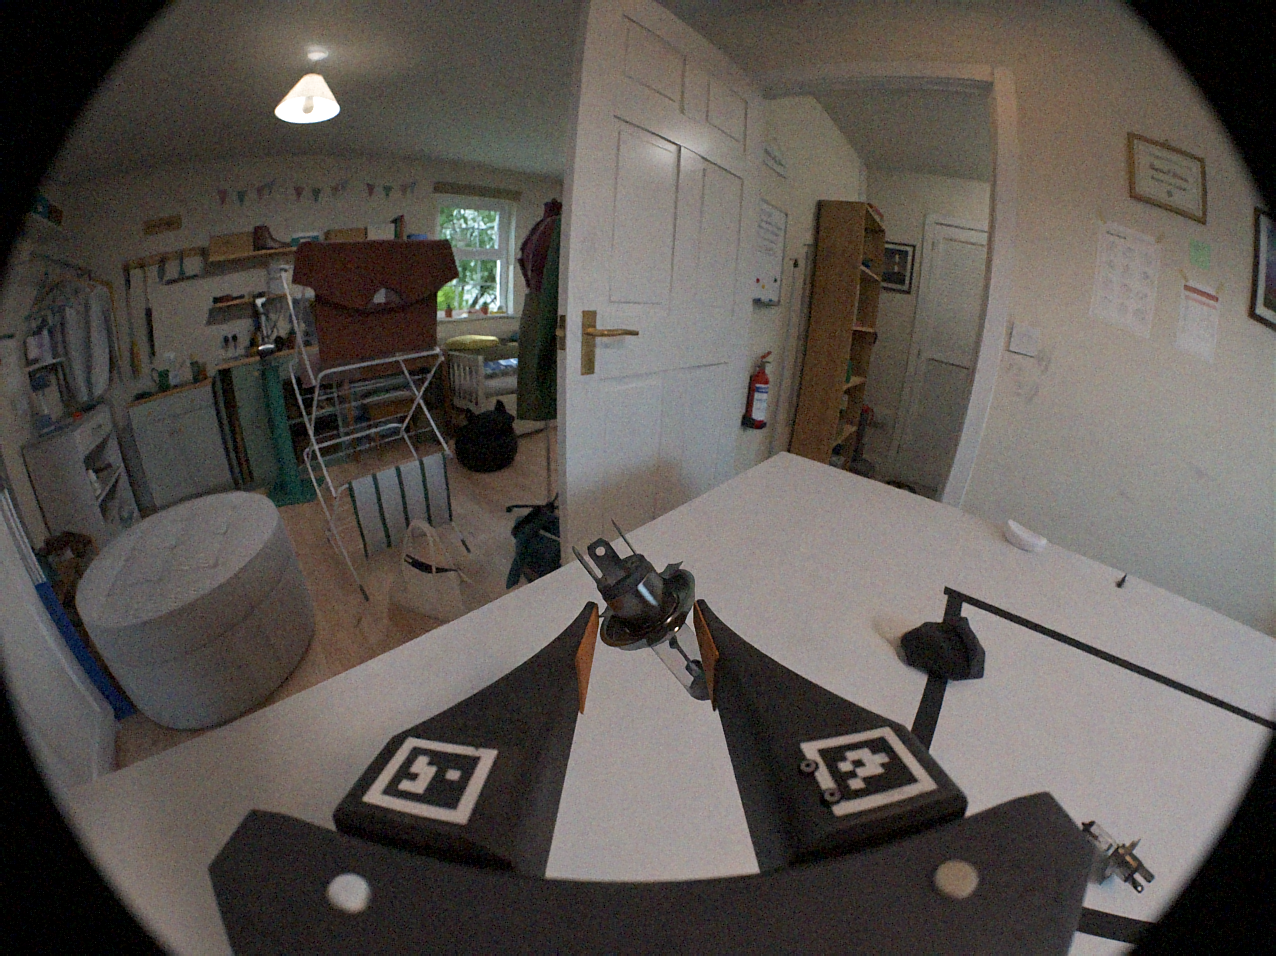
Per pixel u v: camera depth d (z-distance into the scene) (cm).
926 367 277.2
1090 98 48.5
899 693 35.2
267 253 198.8
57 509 81.6
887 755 5.7
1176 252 49.0
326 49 93.4
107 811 9.5
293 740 24.7
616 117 78.5
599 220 86.2
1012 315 91.7
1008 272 87.6
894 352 289.6
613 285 96.6
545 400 119.3
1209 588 56.9
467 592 152.0
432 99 169.9
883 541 62.8
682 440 141.0
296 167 198.9
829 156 194.2
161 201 129.5
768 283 175.2
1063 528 94.4
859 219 184.9
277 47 77.3
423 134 219.5
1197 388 54.9
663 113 87.0
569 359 93.6
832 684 37.1
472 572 177.9
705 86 94.6
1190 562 62.6
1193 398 56.5
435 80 148.7
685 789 27.3
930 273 254.3
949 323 256.0
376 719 29.2
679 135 94.0
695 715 34.1
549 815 6.7
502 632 41.8
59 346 90.0
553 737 7.9
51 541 73.6
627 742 31.2
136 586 68.1
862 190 245.2
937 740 29.4
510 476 272.9
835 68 94.2
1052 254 77.5
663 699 35.6
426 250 129.1
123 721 60.8
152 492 166.8
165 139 94.4
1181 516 64.4
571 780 27.5
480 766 5.9
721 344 140.5
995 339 96.4
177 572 79.5
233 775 19.4
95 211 90.2
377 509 145.9
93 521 101.3
